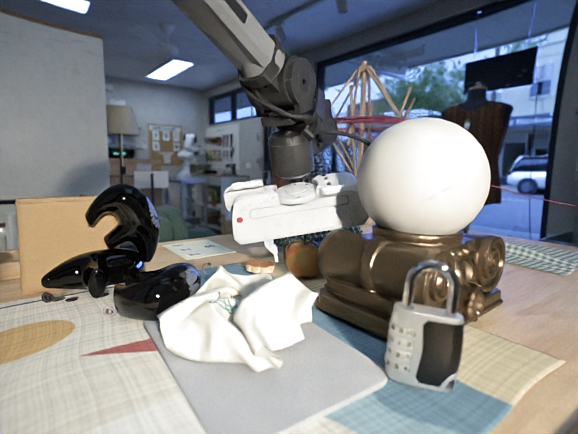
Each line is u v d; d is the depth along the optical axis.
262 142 5.072
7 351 0.335
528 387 0.288
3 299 0.458
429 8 2.953
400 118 0.911
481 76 2.619
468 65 2.688
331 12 3.119
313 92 0.449
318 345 0.336
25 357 0.324
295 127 0.465
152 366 0.307
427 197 0.367
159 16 3.265
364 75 1.015
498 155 2.351
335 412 0.253
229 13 0.336
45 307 0.429
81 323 0.387
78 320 0.394
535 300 0.476
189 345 0.308
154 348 0.337
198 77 5.555
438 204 0.368
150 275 0.429
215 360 0.300
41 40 1.910
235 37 0.357
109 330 0.371
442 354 0.274
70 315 0.407
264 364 0.285
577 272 0.609
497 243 0.450
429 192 0.365
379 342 0.353
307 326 0.375
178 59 4.533
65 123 2.002
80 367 0.305
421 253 0.348
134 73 5.384
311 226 0.511
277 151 0.455
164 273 0.393
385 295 0.376
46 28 1.919
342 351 0.327
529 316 0.425
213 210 6.141
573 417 0.265
